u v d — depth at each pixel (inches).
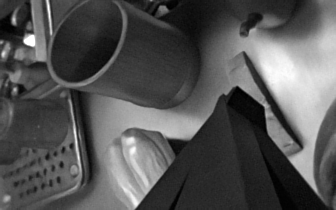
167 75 16.83
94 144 21.60
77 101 22.44
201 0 19.09
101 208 20.65
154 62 16.00
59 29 16.59
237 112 3.73
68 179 21.89
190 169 3.05
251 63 17.06
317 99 15.39
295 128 15.70
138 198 16.81
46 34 35.71
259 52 17.02
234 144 2.76
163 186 3.16
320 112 15.26
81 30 17.36
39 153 23.56
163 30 16.74
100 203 20.74
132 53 14.94
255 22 14.57
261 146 3.50
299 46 16.09
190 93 18.55
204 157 3.01
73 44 17.26
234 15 15.54
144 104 18.07
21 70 26.29
